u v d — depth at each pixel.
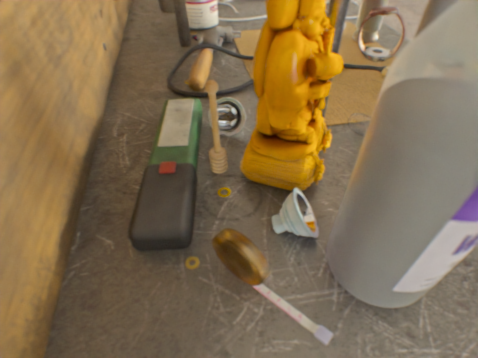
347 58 0.552
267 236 0.287
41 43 0.278
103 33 0.490
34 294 0.214
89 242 0.285
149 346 0.222
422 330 0.227
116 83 0.501
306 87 0.250
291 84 0.245
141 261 0.270
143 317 0.236
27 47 0.253
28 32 0.258
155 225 0.260
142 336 0.226
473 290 0.249
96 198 0.323
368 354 0.216
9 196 0.203
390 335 0.225
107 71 0.482
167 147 0.335
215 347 0.221
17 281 0.199
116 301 0.245
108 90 0.472
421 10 3.432
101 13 0.496
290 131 0.294
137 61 0.559
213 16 0.655
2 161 0.201
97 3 0.481
